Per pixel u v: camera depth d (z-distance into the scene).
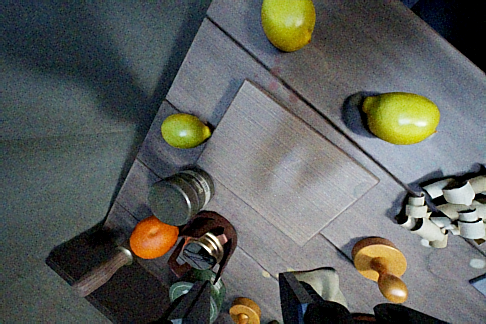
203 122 0.258
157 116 0.275
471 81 0.172
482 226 0.173
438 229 0.195
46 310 0.285
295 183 0.210
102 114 0.579
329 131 0.218
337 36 0.189
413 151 0.201
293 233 0.230
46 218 0.367
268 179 0.218
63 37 0.379
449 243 0.219
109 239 0.392
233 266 0.324
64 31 0.374
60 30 0.368
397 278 0.196
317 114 0.216
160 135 0.284
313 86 0.208
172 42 0.597
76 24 0.381
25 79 0.378
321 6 0.185
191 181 0.239
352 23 0.183
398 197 0.219
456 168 0.195
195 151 0.275
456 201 0.181
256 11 0.202
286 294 0.073
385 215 0.229
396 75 0.186
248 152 0.214
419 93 0.185
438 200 0.208
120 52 0.490
